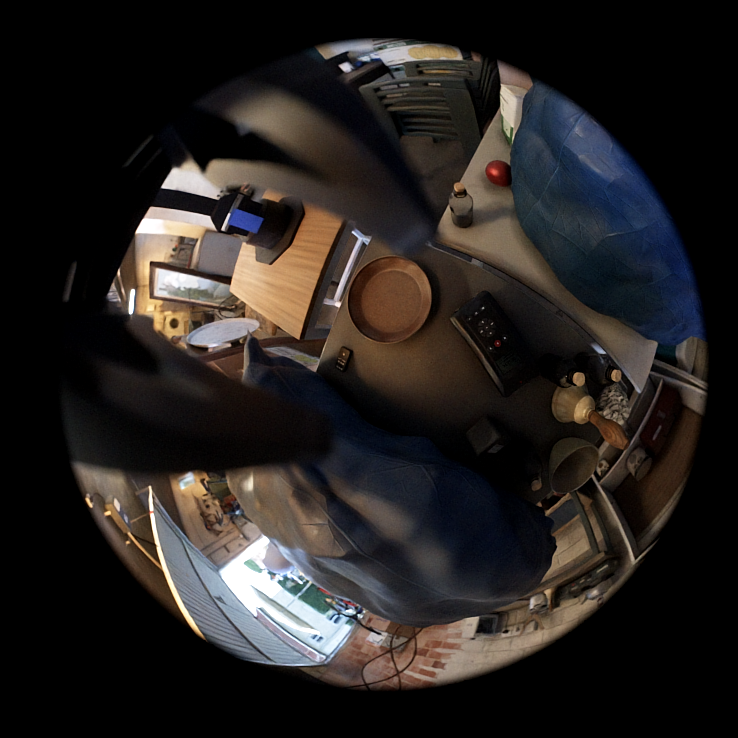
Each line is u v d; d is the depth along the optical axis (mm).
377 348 334
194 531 1477
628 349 141
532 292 728
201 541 1337
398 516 150
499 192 209
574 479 163
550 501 719
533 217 150
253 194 1586
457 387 287
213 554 1202
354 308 323
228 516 2345
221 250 1088
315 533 161
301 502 183
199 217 752
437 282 273
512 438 256
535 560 80
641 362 119
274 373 274
